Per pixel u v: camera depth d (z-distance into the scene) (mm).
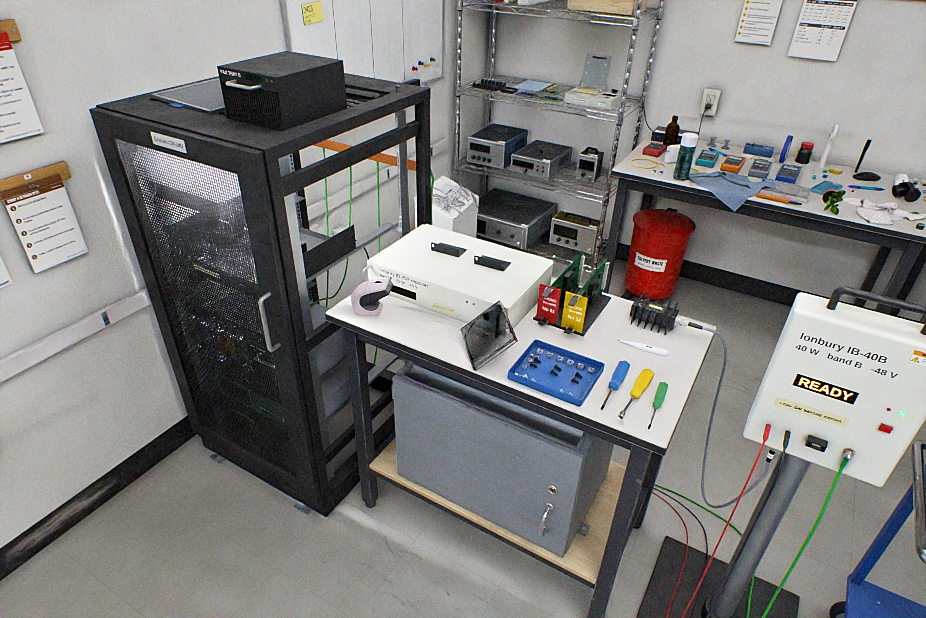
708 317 3020
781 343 1084
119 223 1766
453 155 3331
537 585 1804
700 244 3217
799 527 1995
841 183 2519
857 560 1898
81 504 1942
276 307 1507
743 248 3110
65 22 1484
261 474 2087
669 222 2931
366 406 1773
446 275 1572
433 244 1715
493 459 1584
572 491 1484
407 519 1988
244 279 1538
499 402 1561
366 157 1613
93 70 1575
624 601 1768
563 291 1601
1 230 1503
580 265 1658
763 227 3009
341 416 2381
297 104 1408
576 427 1359
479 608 1741
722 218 3092
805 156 2682
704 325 1560
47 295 1650
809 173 2608
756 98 2754
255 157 1277
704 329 1491
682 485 2131
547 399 1312
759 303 3139
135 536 1913
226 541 1906
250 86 1384
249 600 1746
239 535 1925
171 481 2097
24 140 1486
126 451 2037
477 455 1611
